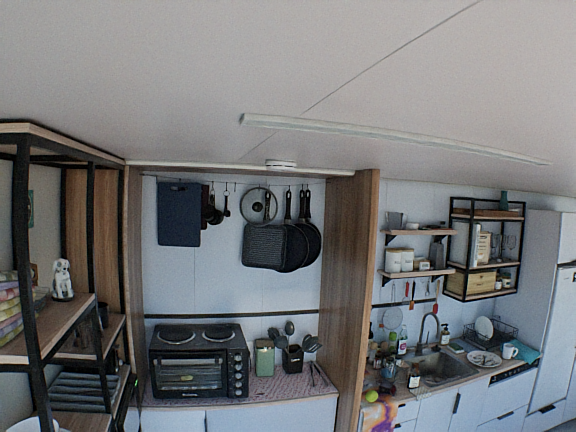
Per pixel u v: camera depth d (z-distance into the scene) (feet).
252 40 0.868
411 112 1.554
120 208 4.506
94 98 1.389
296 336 6.801
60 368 3.902
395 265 6.838
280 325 6.689
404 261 6.998
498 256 8.277
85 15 0.645
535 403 6.739
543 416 6.970
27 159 1.678
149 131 2.340
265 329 6.608
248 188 6.341
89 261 3.130
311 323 6.872
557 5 0.509
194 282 6.196
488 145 2.199
